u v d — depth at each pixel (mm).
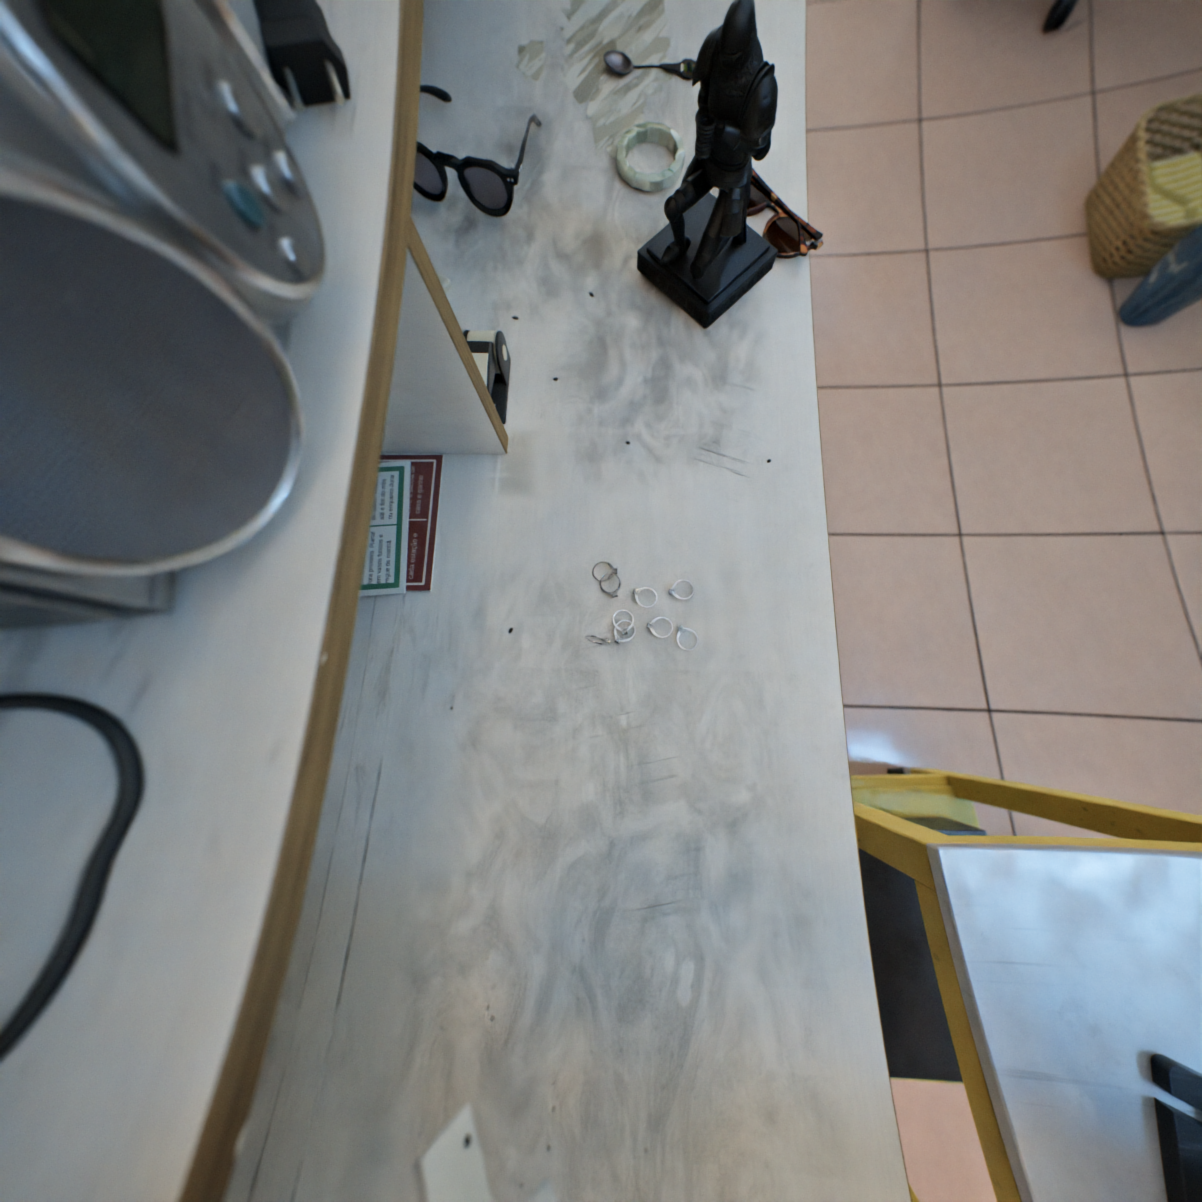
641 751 408
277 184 192
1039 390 1318
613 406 489
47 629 203
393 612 440
